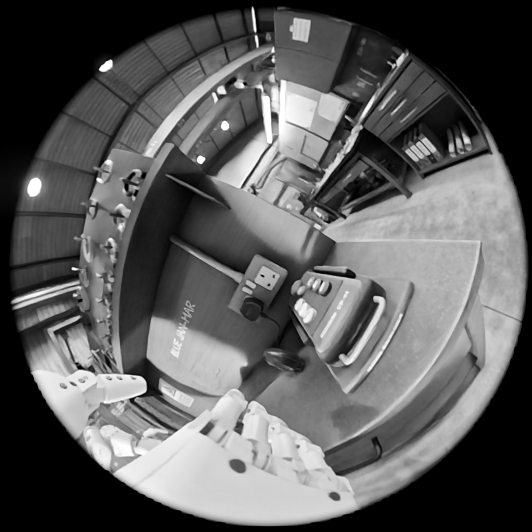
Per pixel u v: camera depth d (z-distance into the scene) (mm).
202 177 349
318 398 133
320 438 83
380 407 64
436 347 53
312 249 374
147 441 153
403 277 120
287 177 3070
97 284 431
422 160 734
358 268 217
